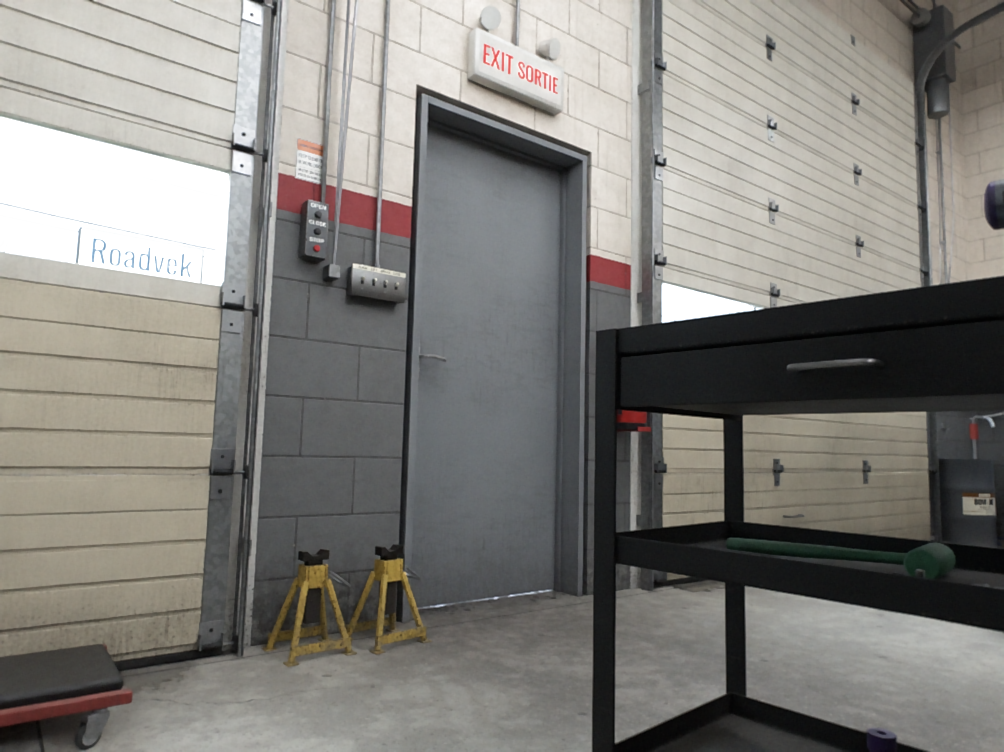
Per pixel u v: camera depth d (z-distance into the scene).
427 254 2.867
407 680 1.909
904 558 1.003
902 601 0.793
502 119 2.997
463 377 2.935
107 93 1.994
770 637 2.452
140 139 2.045
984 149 6.175
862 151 4.910
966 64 6.350
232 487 2.133
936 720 1.713
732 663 1.371
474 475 2.935
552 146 3.147
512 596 3.021
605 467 1.119
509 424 3.068
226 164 2.193
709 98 3.825
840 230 4.631
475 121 2.898
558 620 2.620
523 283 3.174
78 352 1.906
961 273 6.058
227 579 2.155
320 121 2.461
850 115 4.835
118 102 2.010
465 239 2.991
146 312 2.017
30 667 1.579
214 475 2.107
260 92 2.326
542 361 3.212
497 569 2.974
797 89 4.410
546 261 3.270
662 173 3.514
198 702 1.711
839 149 4.708
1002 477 5.865
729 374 0.978
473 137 3.022
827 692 1.896
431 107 2.788
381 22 2.642
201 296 2.119
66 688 1.466
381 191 2.560
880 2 5.417
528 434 3.131
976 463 5.070
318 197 2.436
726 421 1.427
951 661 2.215
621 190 3.413
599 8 3.406
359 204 2.532
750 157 4.024
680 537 1.273
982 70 6.240
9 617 1.774
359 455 2.464
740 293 3.878
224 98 2.197
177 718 1.609
